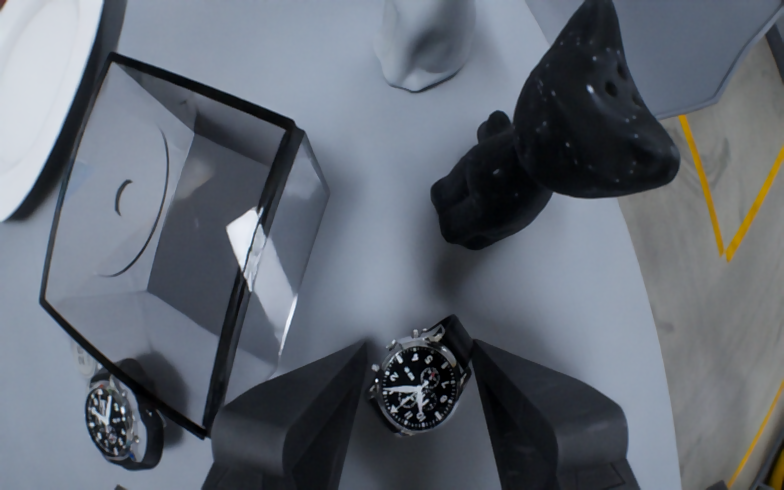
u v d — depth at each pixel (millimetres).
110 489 126
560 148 70
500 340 164
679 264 1033
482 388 124
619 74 64
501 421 108
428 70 153
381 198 160
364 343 137
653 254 1013
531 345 166
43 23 127
